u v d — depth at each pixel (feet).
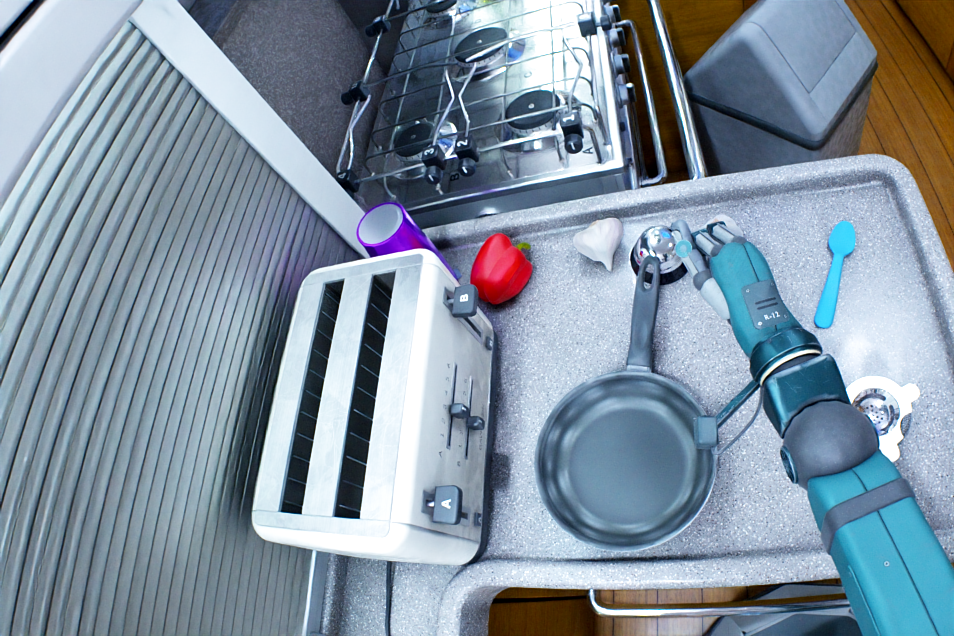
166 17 1.601
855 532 0.986
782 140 3.607
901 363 1.725
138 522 1.370
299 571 1.972
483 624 2.026
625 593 4.325
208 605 1.535
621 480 1.944
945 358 1.656
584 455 2.048
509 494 2.099
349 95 3.270
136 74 1.521
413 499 1.525
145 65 1.555
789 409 1.288
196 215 1.753
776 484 1.733
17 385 1.101
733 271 1.477
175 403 1.579
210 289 1.781
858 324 1.859
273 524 1.606
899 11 6.002
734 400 1.435
